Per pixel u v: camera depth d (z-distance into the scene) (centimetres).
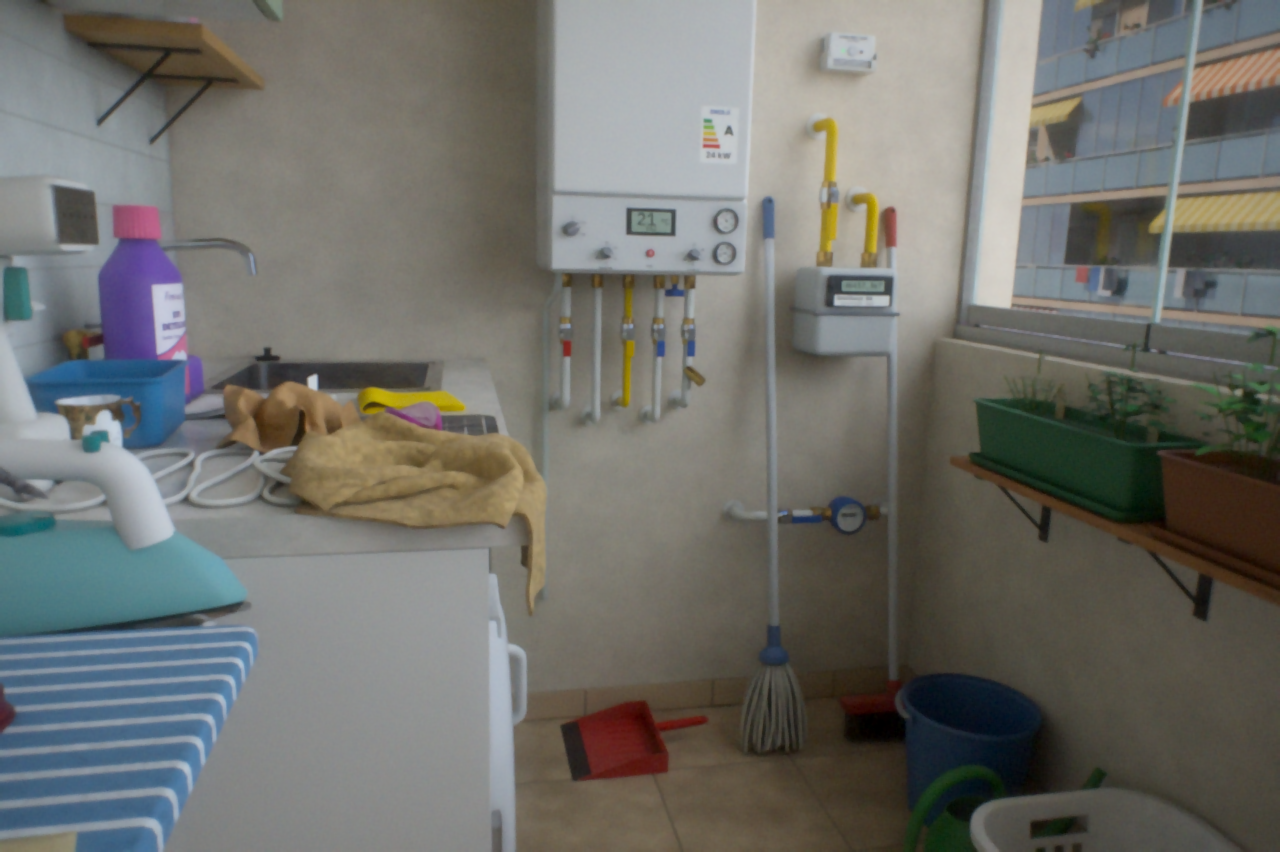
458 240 196.4
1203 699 144.4
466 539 84.4
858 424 223.6
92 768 44.9
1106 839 149.5
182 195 184.1
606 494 214.2
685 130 172.0
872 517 220.9
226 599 69.5
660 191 173.2
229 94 182.2
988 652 202.9
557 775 197.8
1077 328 181.7
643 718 222.3
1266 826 133.4
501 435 94.2
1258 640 134.2
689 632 225.4
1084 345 177.4
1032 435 162.0
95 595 65.2
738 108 173.1
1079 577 172.8
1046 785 183.5
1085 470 149.0
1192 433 145.7
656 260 176.0
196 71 162.7
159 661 56.5
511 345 203.0
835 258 214.2
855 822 183.8
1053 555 180.3
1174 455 132.9
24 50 120.2
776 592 208.1
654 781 196.4
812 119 206.3
